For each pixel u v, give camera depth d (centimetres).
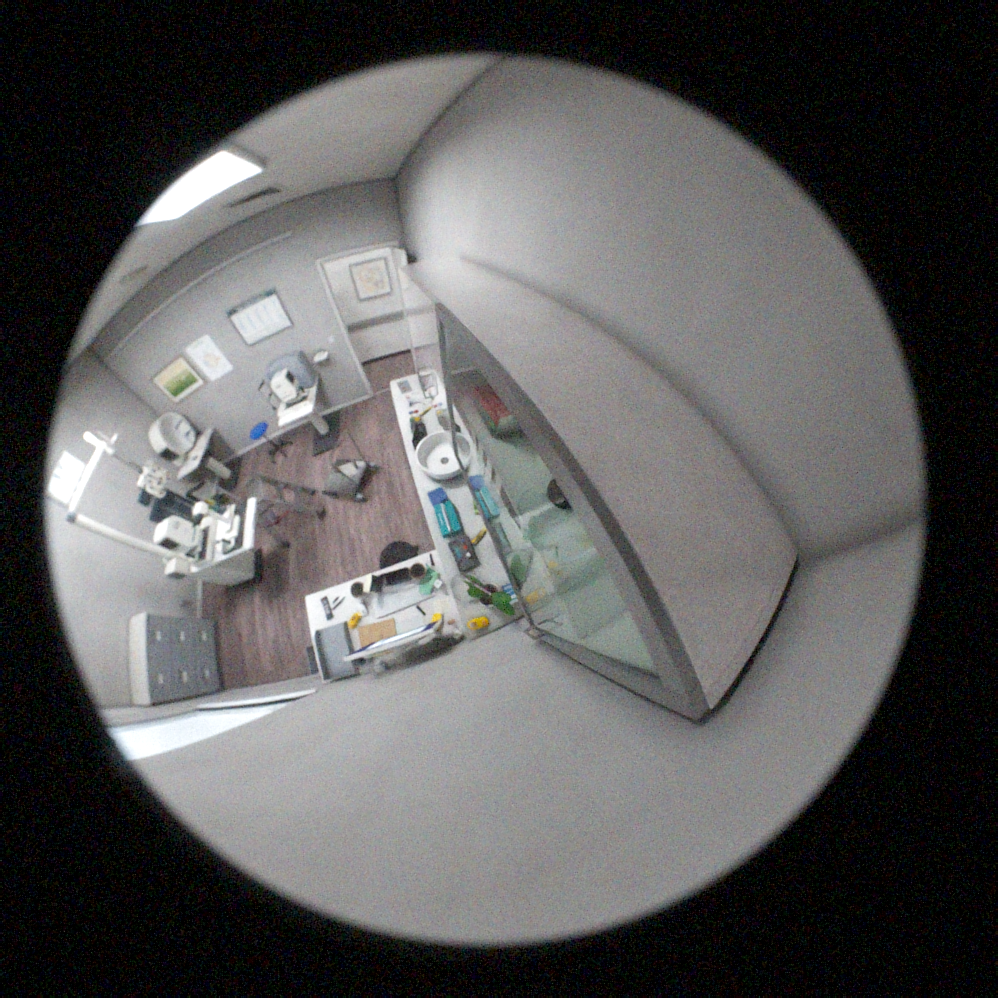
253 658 148.0
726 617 13.4
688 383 27.2
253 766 17.0
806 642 8.0
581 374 27.9
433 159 48.1
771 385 15.5
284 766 19.0
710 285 16.6
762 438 19.0
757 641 11.9
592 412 24.0
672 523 17.7
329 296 177.8
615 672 21.5
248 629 161.1
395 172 87.6
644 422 24.1
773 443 17.7
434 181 59.1
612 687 23.6
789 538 17.1
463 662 71.7
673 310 23.6
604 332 37.2
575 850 5.3
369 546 218.2
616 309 32.9
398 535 225.7
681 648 12.8
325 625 118.8
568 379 26.9
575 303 41.0
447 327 38.6
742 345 17.0
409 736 29.0
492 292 45.8
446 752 22.3
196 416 179.8
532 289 49.7
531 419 23.1
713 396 24.1
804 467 14.2
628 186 15.6
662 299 24.2
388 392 333.9
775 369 14.3
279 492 184.6
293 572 197.6
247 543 128.9
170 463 156.2
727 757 6.1
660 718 13.9
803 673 6.3
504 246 50.3
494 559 131.0
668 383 29.9
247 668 141.4
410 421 165.3
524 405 24.0
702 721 10.5
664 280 22.0
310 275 148.6
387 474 259.8
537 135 17.1
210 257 71.8
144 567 97.9
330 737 31.5
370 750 25.5
